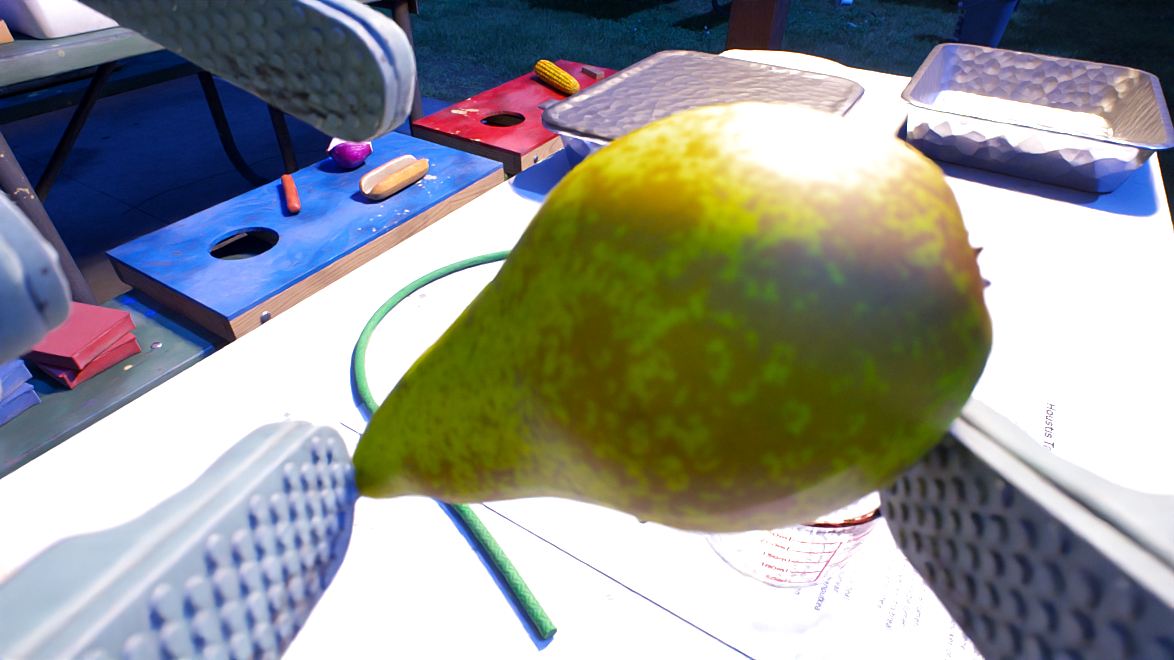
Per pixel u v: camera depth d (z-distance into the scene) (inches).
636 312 2.54
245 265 37.85
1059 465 2.67
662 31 159.09
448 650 11.52
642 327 2.52
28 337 2.89
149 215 83.20
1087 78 33.48
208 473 3.13
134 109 113.40
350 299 19.97
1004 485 2.66
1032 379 17.48
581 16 168.41
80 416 30.97
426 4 182.87
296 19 4.52
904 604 12.31
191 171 93.74
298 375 17.19
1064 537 2.32
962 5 153.54
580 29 158.64
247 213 42.87
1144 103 29.93
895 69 140.23
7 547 13.00
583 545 13.21
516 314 3.09
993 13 149.20
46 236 41.52
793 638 11.76
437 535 13.38
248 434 3.57
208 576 2.63
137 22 5.08
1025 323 19.54
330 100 4.83
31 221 40.61
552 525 13.58
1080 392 17.10
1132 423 16.27
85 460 14.80
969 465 2.93
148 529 2.57
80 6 39.22
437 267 21.49
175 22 4.95
